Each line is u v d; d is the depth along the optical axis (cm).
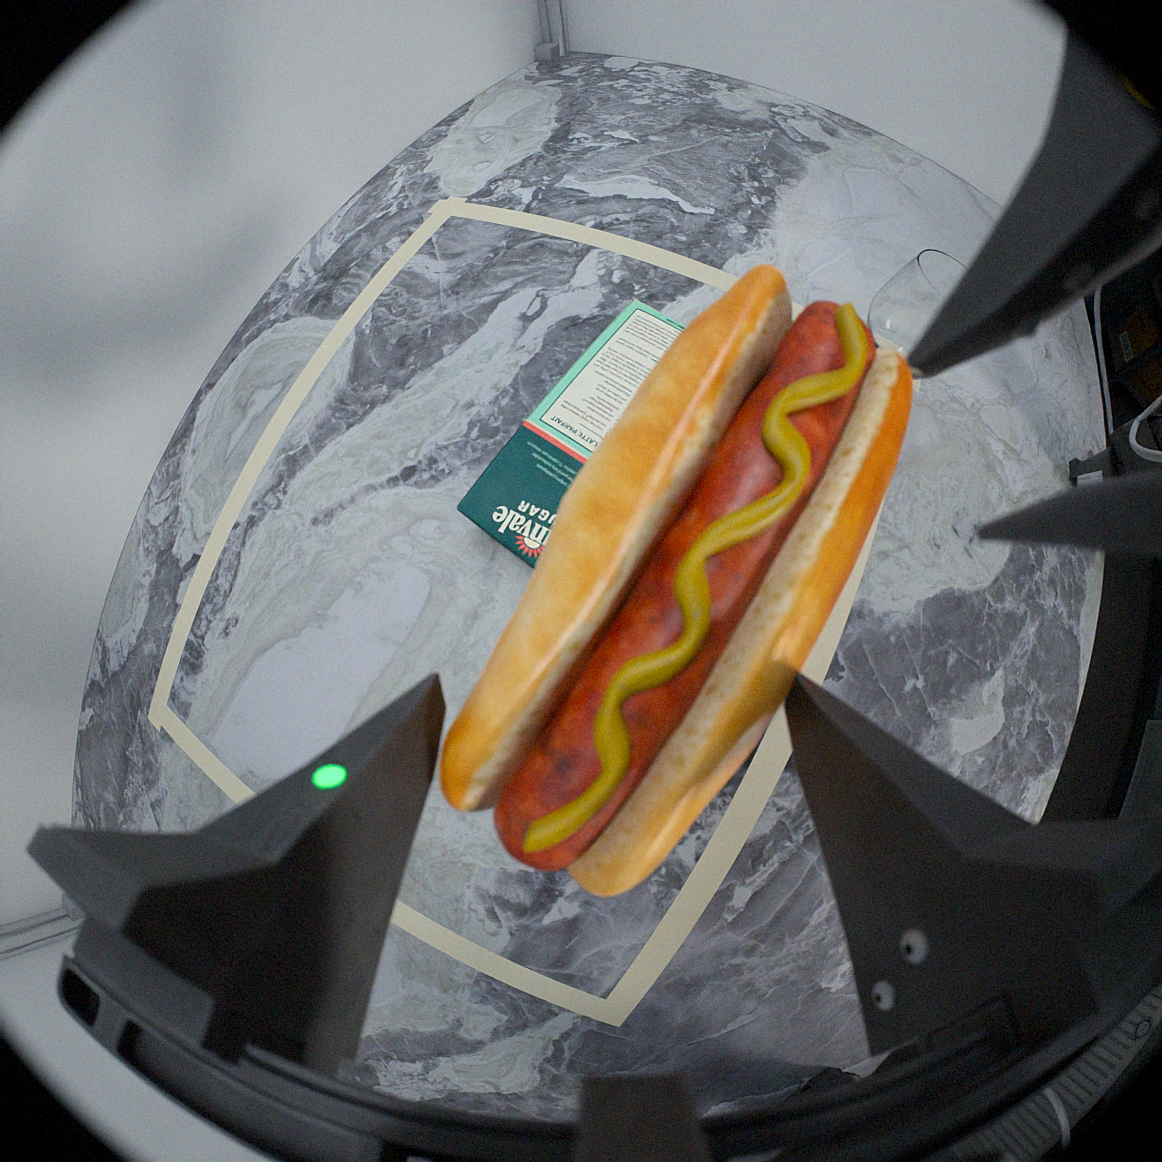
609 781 7.9
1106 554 102.3
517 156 36.3
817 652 27.8
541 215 34.4
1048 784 24.6
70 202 10.4
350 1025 5.1
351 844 6.2
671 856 26.4
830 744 7.8
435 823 27.4
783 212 33.4
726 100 37.5
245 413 33.1
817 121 36.5
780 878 25.7
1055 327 30.7
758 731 9.2
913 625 27.6
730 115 36.7
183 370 31.3
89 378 21.6
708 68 38.6
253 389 33.4
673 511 9.3
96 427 24.5
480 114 38.7
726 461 9.2
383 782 7.2
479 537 30.0
